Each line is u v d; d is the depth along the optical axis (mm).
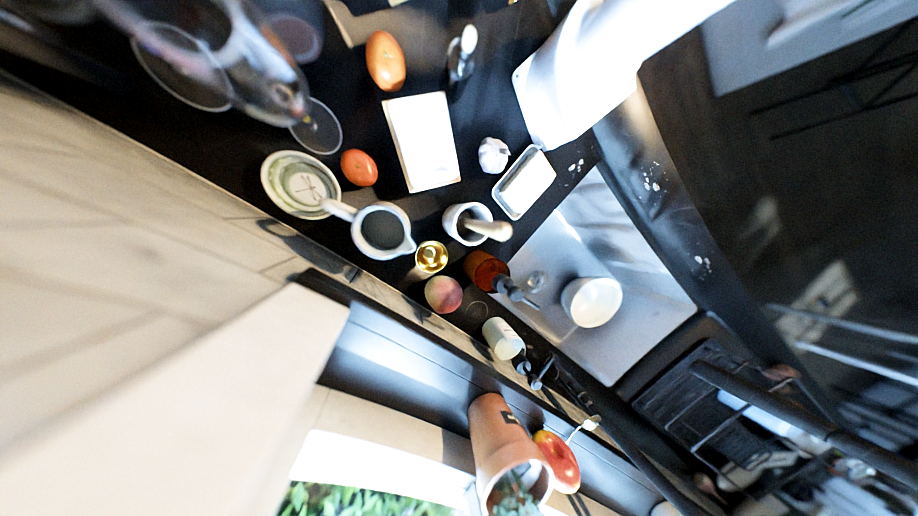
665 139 1532
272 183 313
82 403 106
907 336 1978
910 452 2743
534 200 423
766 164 1800
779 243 2129
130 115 285
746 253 2092
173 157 299
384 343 278
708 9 221
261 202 329
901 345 3031
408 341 287
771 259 2181
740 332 758
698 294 663
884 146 1971
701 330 718
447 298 383
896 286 2636
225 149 305
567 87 316
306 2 236
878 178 2077
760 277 2239
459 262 442
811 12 1135
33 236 149
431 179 332
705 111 1536
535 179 383
